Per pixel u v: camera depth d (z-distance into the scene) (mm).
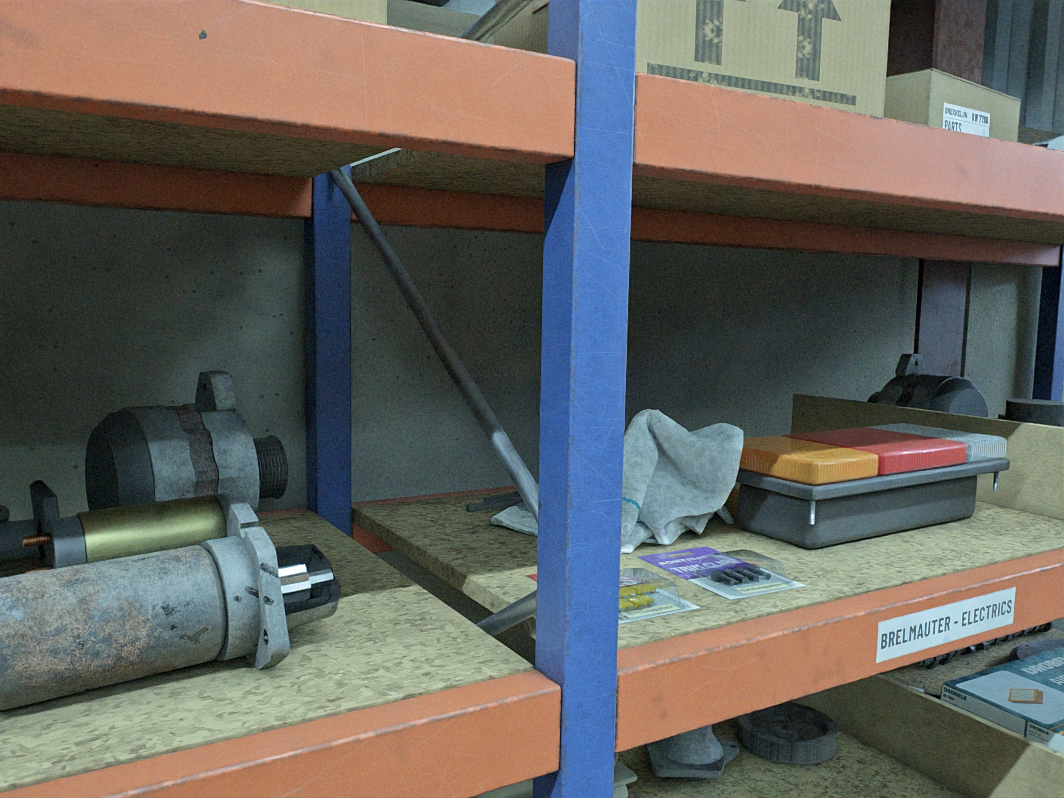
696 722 656
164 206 927
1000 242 1684
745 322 1436
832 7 867
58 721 522
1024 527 1033
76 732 510
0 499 922
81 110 433
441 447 1178
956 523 1046
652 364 1347
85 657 529
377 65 481
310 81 464
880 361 1618
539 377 1246
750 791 1198
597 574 592
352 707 549
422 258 1137
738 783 1218
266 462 826
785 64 849
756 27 831
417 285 1137
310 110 465
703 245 1374
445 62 501
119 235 954
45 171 869
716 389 1419
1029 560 905
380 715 542
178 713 535
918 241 1560
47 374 933
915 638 782
